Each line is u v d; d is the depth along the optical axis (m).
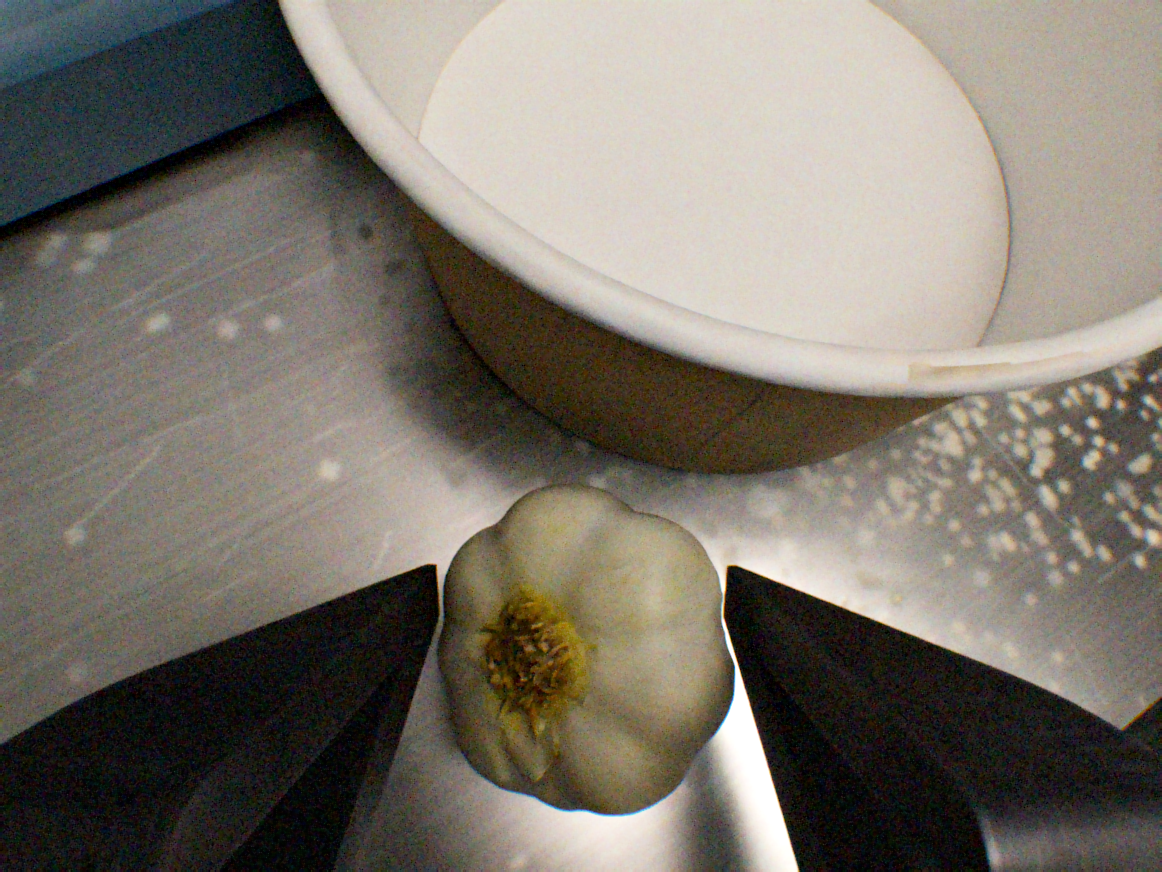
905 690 0.089
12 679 0.146
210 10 0.151
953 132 0.191
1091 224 0.156
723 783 0.151
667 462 0.164
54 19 0.142
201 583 0.154
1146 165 0.147
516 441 0.169
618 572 0.122
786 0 0.199
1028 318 0.159
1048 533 0.173
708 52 0.191
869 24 0.199
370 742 0.115
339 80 0.097
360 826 0.110
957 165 0.188
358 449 0.165
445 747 0.149
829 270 0.176
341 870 0.104
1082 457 0.179
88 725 0.078
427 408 0.169
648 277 0.171
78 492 0.158
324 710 0.096
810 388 0.093
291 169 0.184
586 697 0.120
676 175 0.180
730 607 0.140
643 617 0.120
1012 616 0.166
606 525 0.129
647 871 0.146
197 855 0.070
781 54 0.193
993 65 0.186
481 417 0.170
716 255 0.174
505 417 0.170
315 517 0.160
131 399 0.164
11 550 0.153
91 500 0.157
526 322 0.122
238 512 0.159
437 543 0.161
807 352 0.091
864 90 0.192
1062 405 0.183
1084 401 0.184
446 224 0.094
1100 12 0.161
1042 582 0.169
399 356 0.172
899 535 0.170
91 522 0.156
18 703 0.145
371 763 0.113
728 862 0.147
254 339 0.171
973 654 0.163
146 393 0.165
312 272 0.177
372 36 0.146
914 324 0.173
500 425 0.170
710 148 0.183
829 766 0.113
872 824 0.107
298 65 0.172
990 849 0.066
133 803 0.067
